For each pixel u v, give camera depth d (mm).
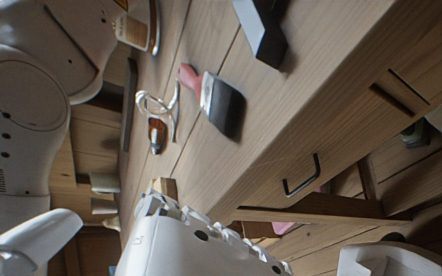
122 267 79
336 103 226
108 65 758
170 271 78
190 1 372
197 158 417
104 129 989
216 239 111
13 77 252
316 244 1216
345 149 392
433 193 792
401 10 158
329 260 1479
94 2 300
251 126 286
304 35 211
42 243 94
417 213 1065
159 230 90
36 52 275
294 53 222
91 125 957
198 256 92
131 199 953
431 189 796
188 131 435
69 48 296
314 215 683
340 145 378
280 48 225
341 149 390
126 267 78
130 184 933
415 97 313
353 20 175
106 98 861
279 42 220
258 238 1313
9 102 255
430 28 174
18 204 294
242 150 307
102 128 982
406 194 858
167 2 442
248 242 172
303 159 395
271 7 231
